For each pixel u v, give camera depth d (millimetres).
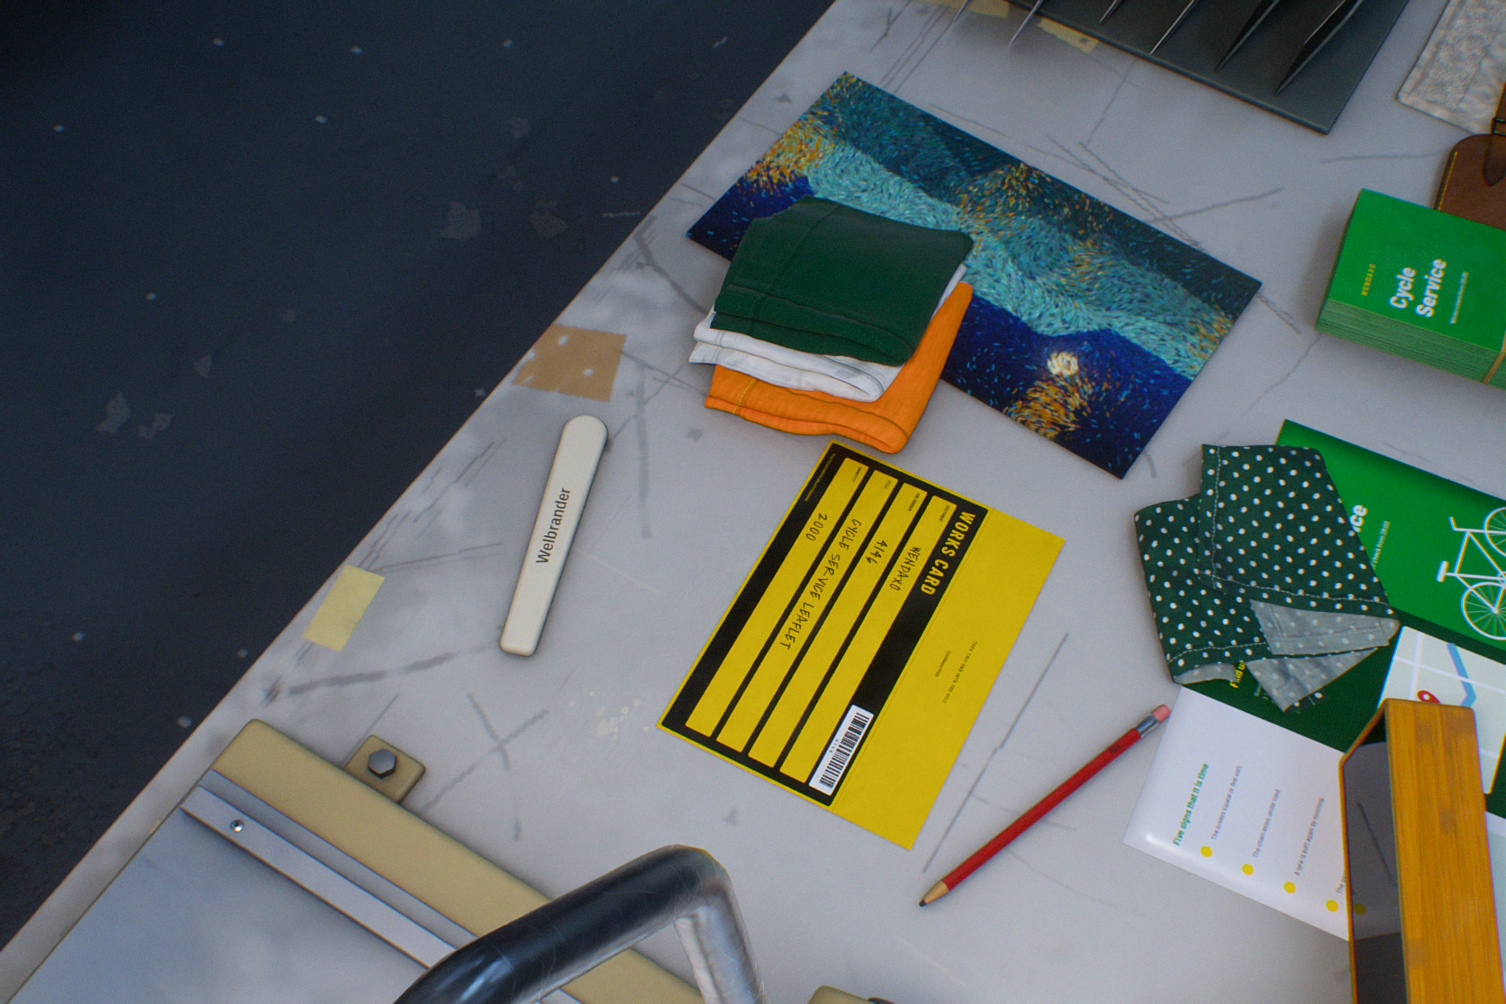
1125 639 942
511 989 351
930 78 1172
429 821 875
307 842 819
